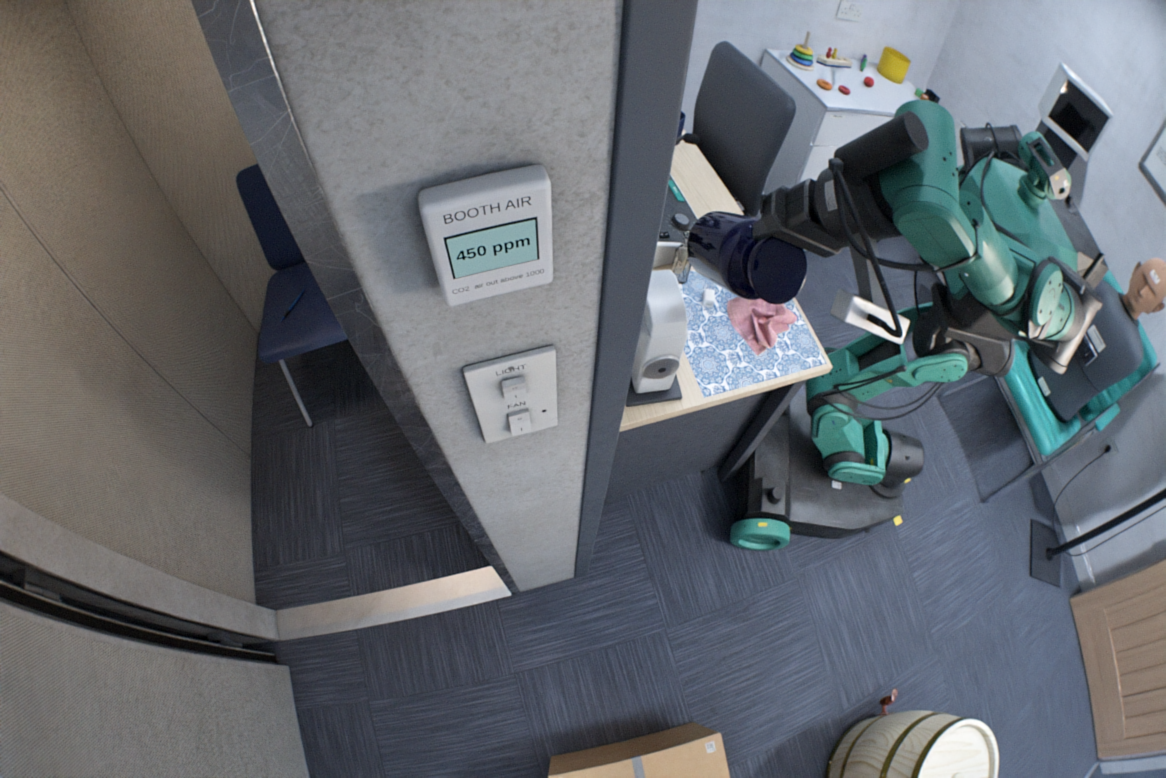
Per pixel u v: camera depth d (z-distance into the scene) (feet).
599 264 1.255
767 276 1.844
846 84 4.997
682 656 4.769
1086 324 1.539
